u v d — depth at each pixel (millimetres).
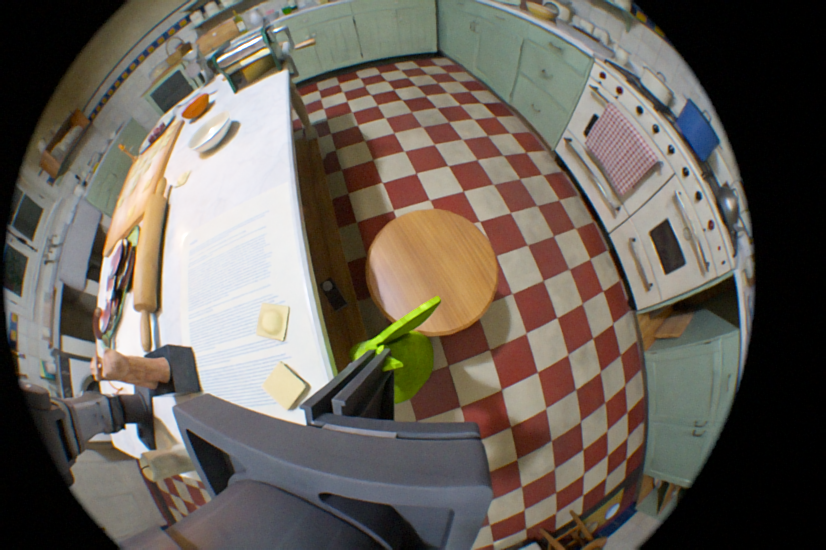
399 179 1302
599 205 927
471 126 1384
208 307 302
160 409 262
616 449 639
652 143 396
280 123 408
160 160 461
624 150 553
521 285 1045
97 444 548
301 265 301
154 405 266
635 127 451
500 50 997
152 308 301
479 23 942
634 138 462
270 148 385
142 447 238
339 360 863
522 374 925
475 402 924
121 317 336
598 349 876
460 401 936
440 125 1411
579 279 1002
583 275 1003
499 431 861
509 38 837
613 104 485
